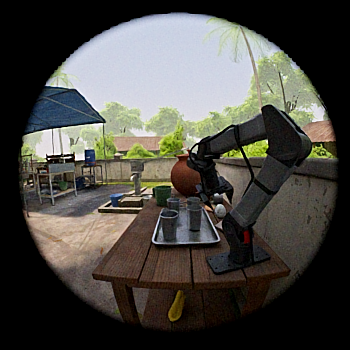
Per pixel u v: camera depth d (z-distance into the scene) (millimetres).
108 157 7859
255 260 386
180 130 7469
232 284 333
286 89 12871
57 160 5449
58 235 1792
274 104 11849
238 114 14666
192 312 598
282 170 268
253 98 12677
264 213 655
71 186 5400
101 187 5190
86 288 997
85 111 4603
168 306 636
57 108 4148
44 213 2533
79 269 1214
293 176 463
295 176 452
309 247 364
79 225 2152
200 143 455
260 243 483
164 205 909
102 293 977
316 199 358
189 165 555
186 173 1059
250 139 335
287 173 274
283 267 351
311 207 377
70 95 3776
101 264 392
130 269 380
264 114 277
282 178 278
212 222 674
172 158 6018
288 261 457
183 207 824
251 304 400
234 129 351
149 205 934
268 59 10682
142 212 815
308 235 377
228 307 608
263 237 653
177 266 395
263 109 277
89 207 3018
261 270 355
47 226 2013
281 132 252
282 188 525
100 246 1633
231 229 382
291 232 461
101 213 2692
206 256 436
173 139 7464
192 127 17299
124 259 421
